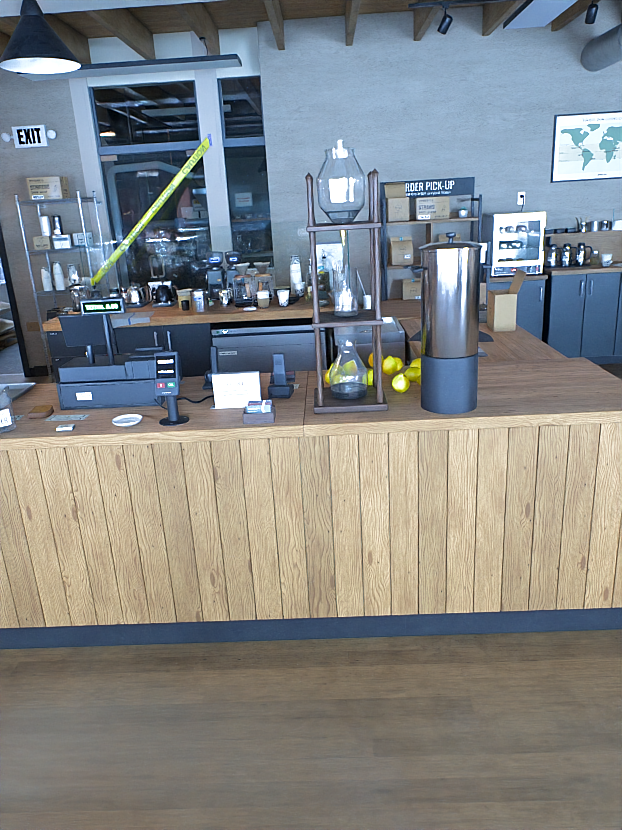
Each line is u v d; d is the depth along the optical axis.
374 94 5.918
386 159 6.093
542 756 1.977
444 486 2.325
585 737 2.035
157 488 2.356
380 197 6.180
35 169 6.336
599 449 2.266
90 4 3.565
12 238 6.553
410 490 2.333
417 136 6.022
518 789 1.873
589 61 5.634
